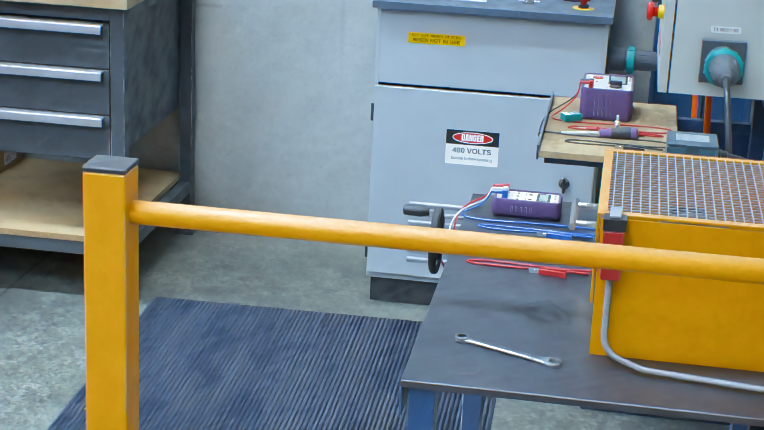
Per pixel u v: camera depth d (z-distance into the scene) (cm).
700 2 320.3
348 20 490.8
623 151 261.0
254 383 402.5
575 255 202.9
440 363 228.9
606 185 241.5
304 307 456.5
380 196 451.0
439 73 439.2
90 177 209.6
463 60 436.9
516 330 242.5
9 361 410.8
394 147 445.9
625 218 225.2
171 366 410.5
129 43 446.7
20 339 425.1
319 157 505.8
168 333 431.9
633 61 436.3
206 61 502.7
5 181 494.3
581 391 221.6
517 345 236.7
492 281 263.0
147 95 468.1
